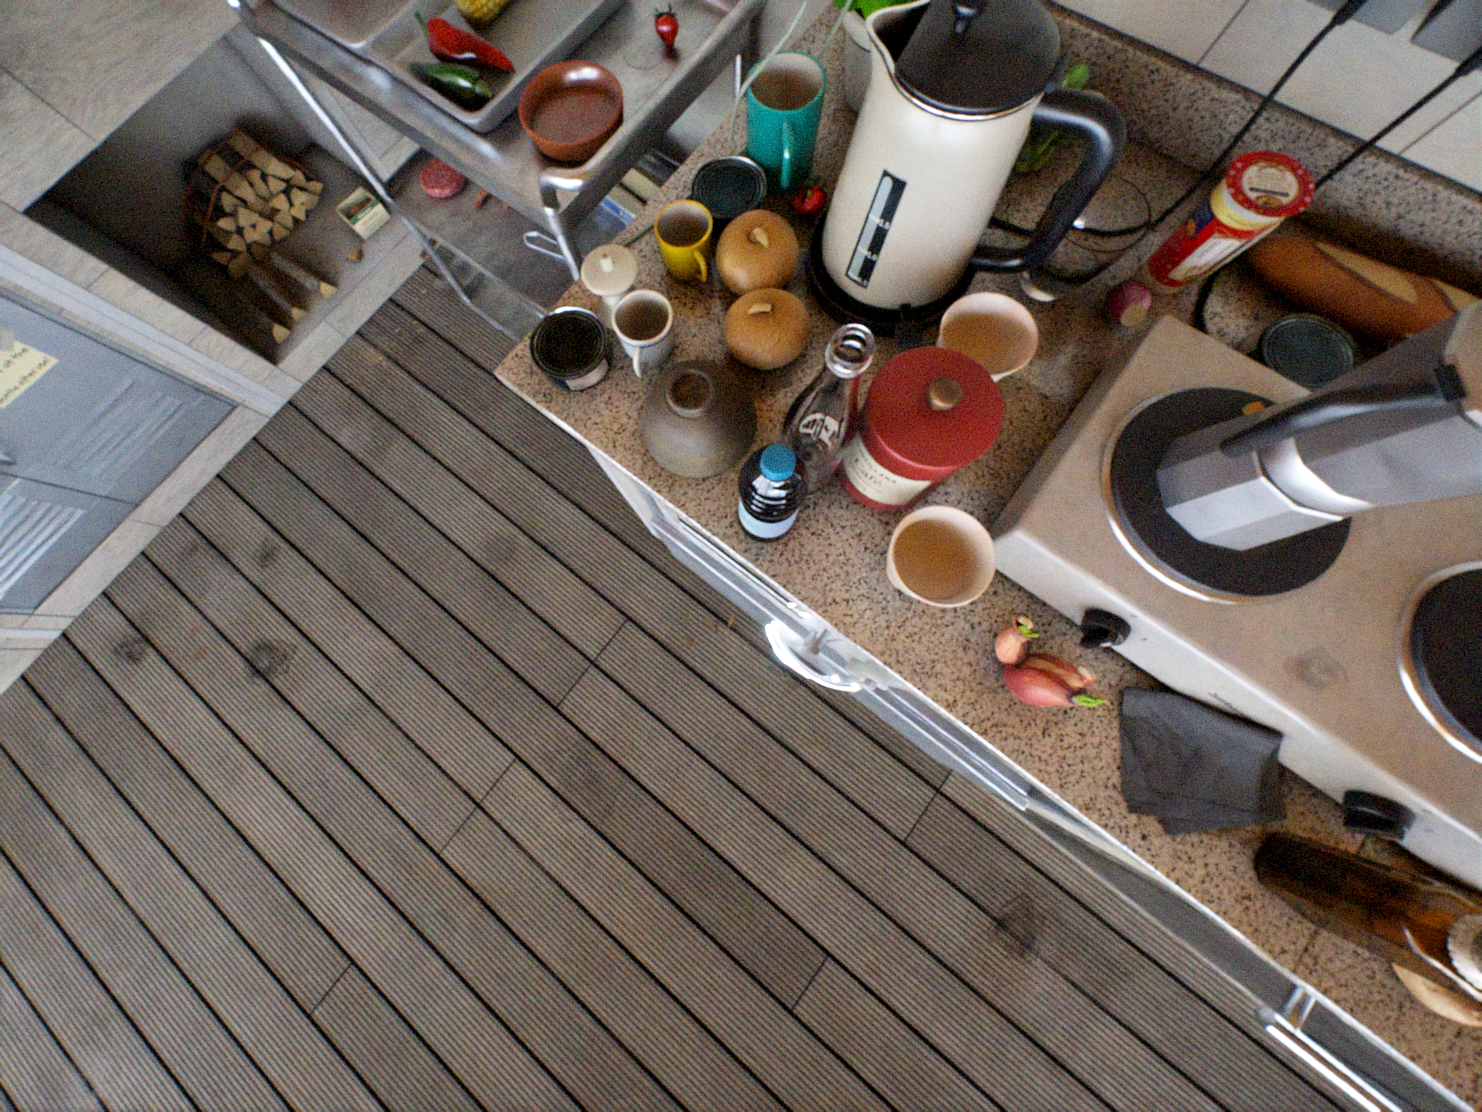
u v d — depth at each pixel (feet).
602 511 4.839
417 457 5.083
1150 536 1.332
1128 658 1.492
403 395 5.244
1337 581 1.310
